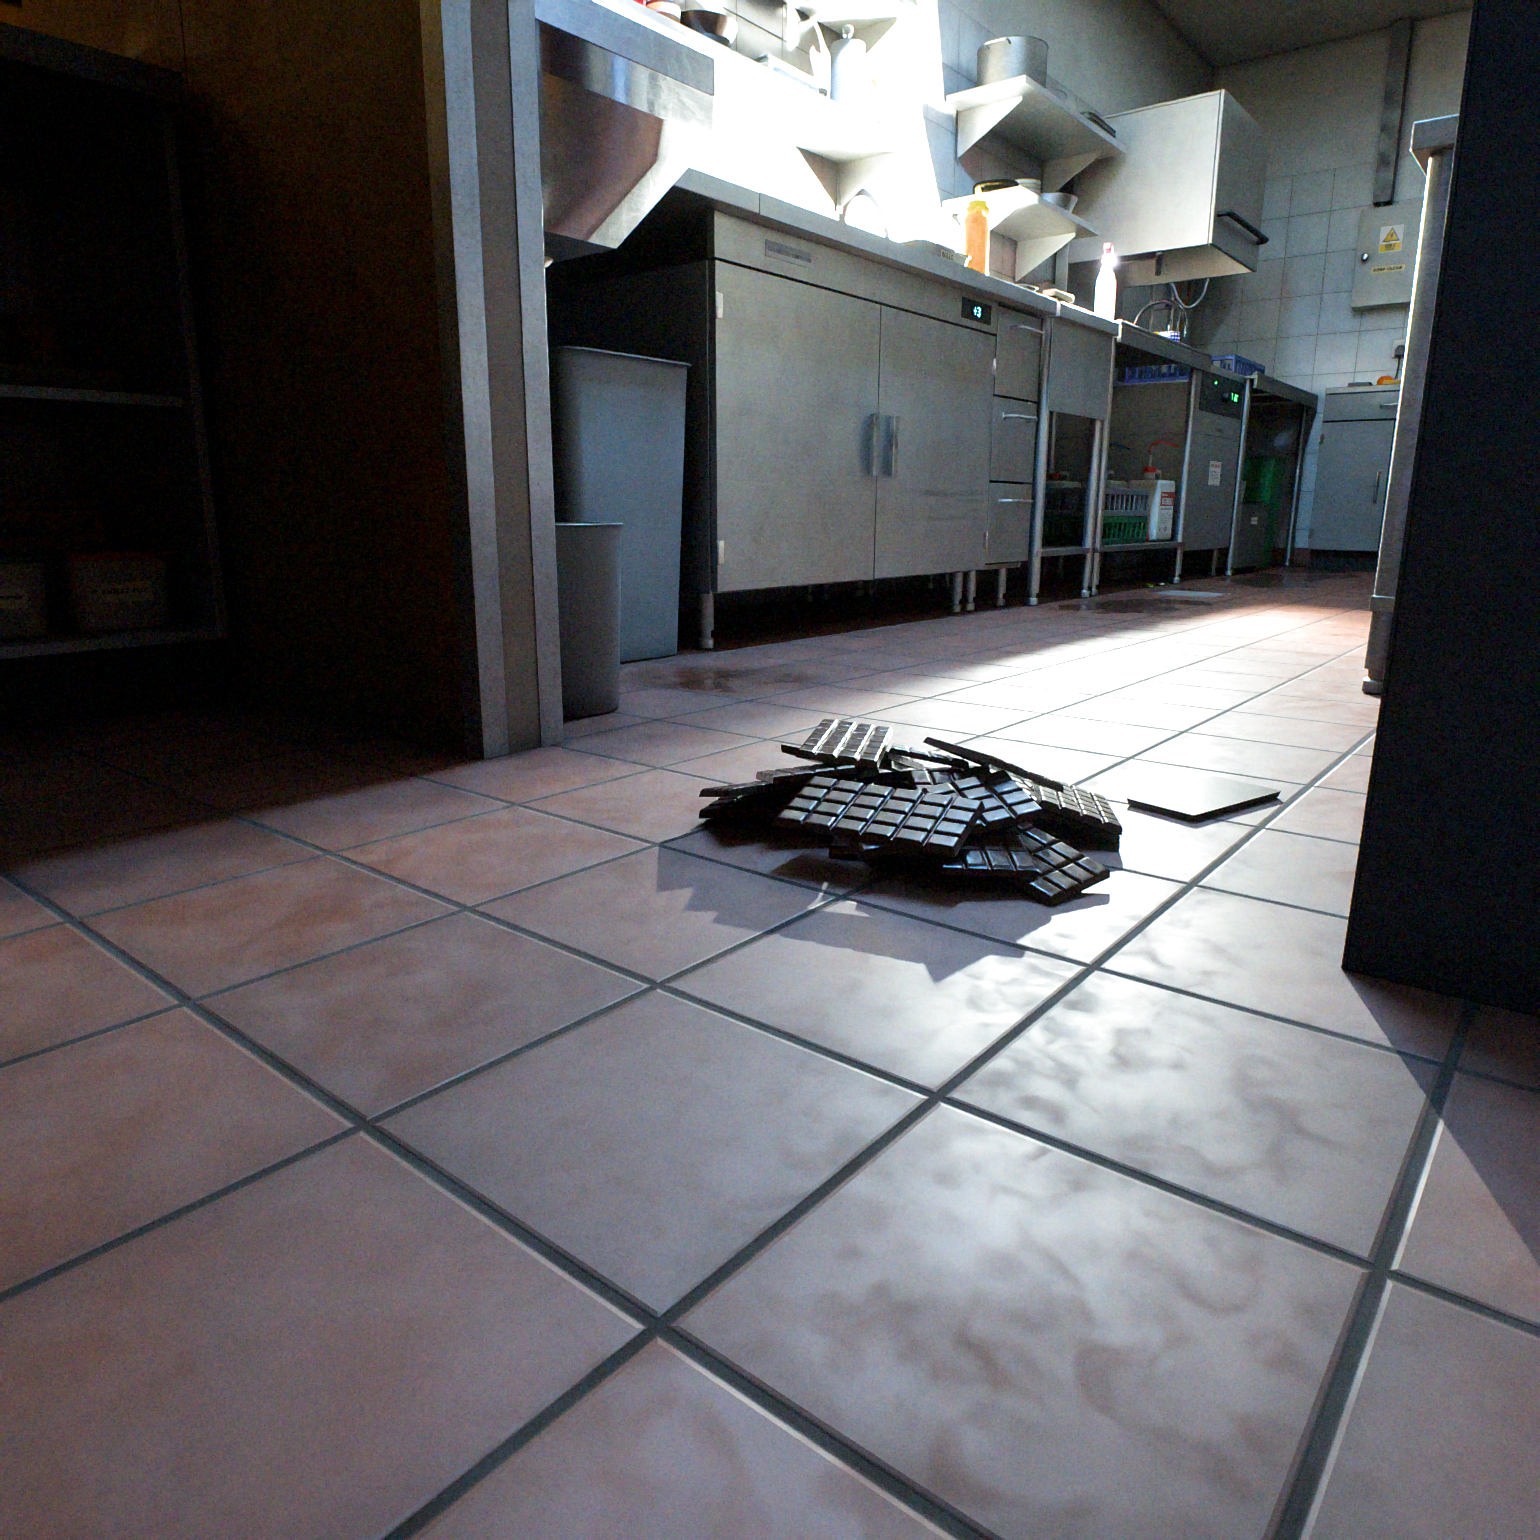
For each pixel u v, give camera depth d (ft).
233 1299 1.275
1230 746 4.317
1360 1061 1.839
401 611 4.249
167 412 4.975
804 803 2.863
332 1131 1.628
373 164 3.832
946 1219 1.430
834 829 2.741
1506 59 1.762
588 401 5.958
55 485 6.037
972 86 12.217
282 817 3.290
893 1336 1.225
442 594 4.045
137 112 4.580
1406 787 2.072
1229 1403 1.129
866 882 2.731
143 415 5.215
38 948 2.297
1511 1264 1.335
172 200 4.644
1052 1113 1.684
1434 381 1.918
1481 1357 1.186
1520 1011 2.014
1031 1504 1.013
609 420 6.104
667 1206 1.457
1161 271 15.461
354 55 3.788
